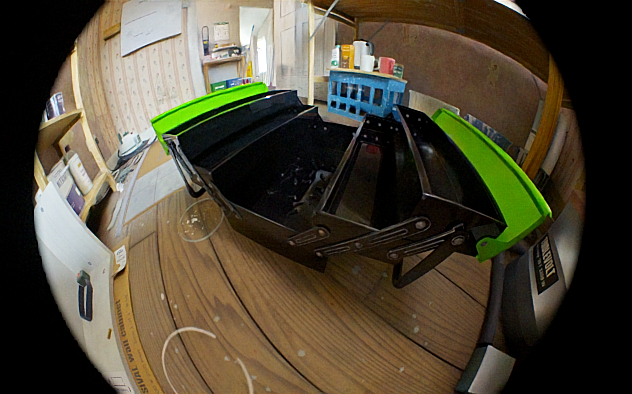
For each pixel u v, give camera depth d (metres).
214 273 0.223
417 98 0.513
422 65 0.644
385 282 0.217
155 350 0.076
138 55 0.417
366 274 0.232
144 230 0.261
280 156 0.393
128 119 0.670
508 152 0.409
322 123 0.499
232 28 1.756
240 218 0.226
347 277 0.231
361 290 0.212
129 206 0.309
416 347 0.121
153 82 0.700
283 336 0.159
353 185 0.244
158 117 0.210
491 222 0.063
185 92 1.001
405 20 0.485
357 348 0.141
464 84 0.493
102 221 0.235
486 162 0.125
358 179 0.256
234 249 0.263
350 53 0.635
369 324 0.168
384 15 0.534
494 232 0.064
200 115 0.280
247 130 0.352
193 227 0.292
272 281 0.224
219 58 1.828
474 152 0.155
